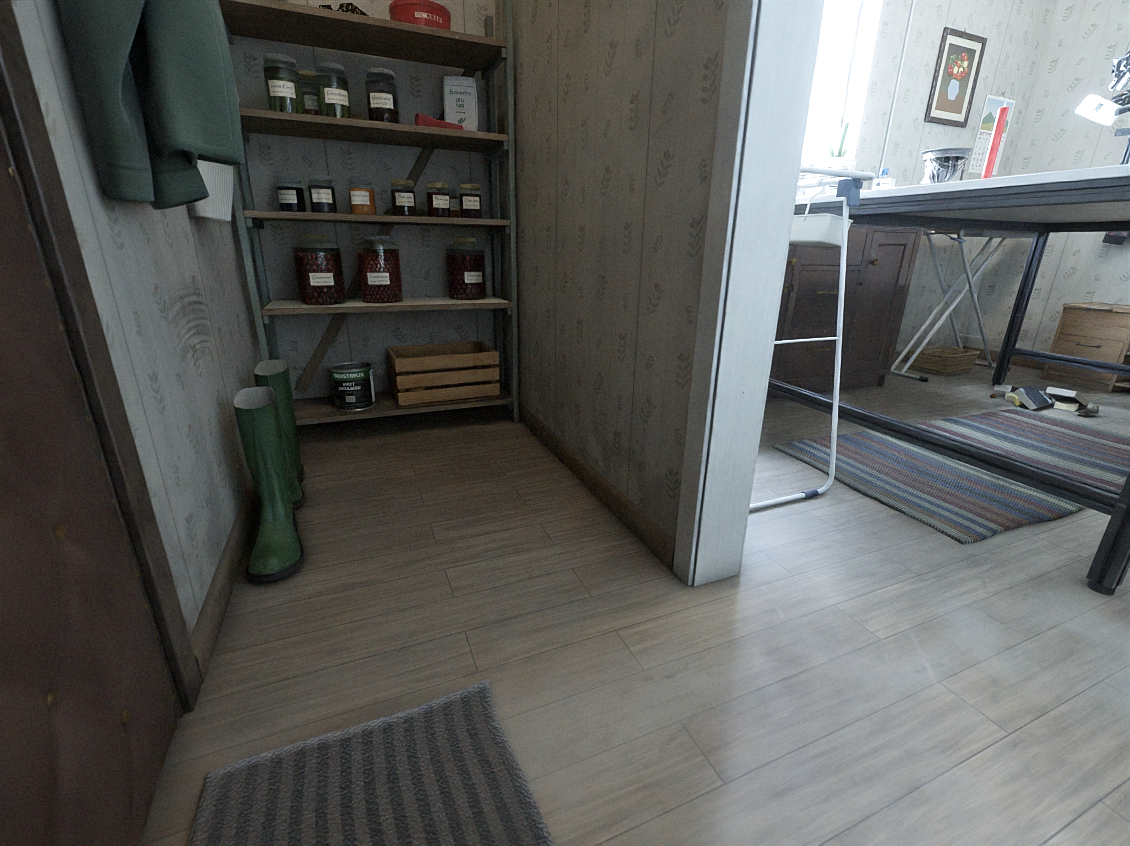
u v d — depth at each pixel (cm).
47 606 48.0
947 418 226.1
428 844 62.5
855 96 273.8
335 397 189.7
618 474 139.9
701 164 94.3
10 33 53.8
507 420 216.6
